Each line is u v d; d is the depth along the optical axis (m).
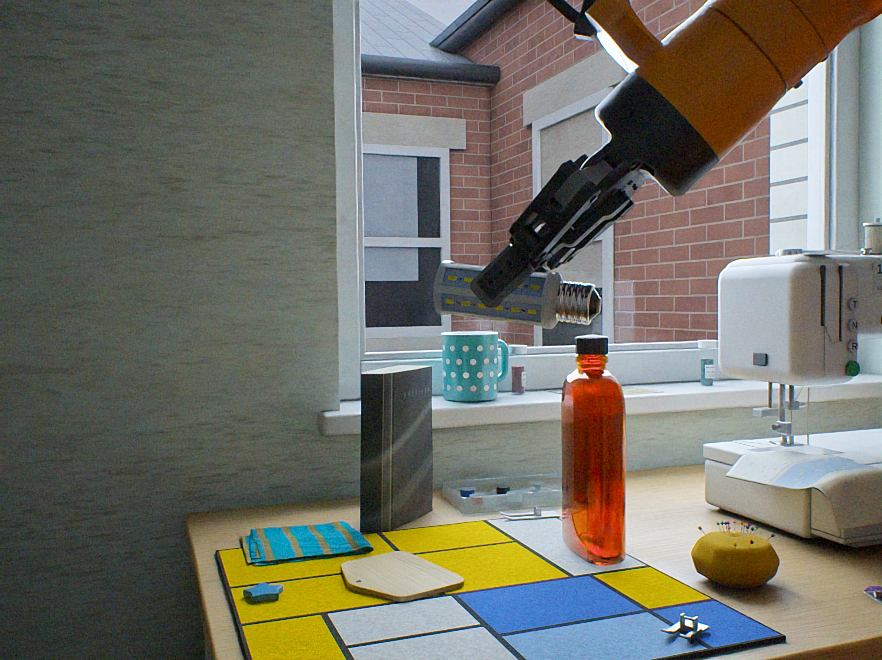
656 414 1.248
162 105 0.988
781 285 0.861
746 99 0.449
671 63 0.455
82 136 0.959
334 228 1.066
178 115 0.995
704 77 0.446
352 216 1.176
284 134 1.040
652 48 0.471
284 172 1.041
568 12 0.499
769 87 0.451
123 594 0.994
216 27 1.006
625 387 1.301
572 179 0.446
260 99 1.028
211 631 0.633
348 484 1.086
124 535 0.992
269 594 0.684
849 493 0.780
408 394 0.921
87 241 0.965
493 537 0.859
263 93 1.029
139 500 0.996
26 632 0.959
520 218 0.473
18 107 0.935
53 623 0.968
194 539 0.878
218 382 1.023
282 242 1.044
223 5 1.008
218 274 1.018
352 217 1.176
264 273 1.038
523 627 0.623
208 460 1.022
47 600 0.965
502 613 0.651
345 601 0.681
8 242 0.937
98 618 0.985
